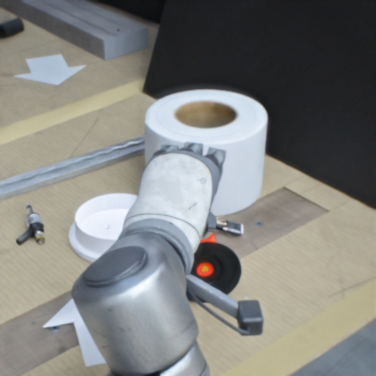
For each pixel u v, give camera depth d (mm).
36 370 739
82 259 885
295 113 1017
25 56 1421
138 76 1314
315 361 729
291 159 1028
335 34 958
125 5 1597
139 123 1165
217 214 941
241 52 1082
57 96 1264
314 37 983
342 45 952
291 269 848
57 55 1413
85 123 1175
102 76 1322
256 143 909
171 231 588
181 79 1180
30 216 932
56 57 1405
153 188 643
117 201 949
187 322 538
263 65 1053
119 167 1057
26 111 1223
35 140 1137
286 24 1017
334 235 897
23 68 1373
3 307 821
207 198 642
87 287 531
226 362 734
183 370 543
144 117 1181
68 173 1033
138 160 1070
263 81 1055
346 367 720
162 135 905
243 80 1083
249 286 827
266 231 916
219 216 943
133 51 1406
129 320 513
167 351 527
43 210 976
